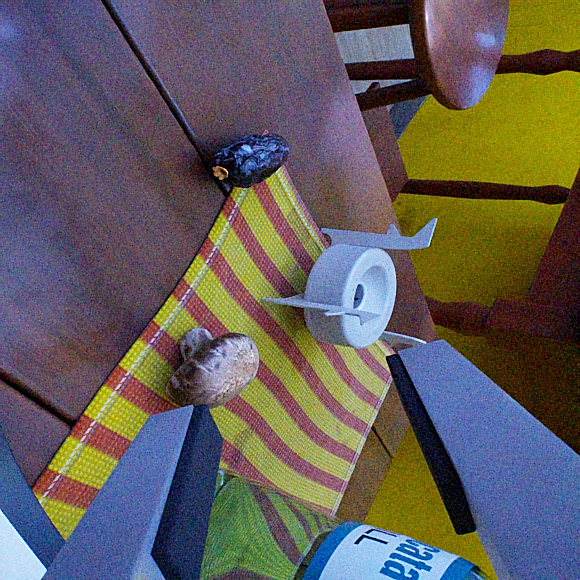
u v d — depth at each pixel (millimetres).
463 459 59
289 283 358
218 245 297
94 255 240
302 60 329
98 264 242
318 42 338
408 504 1121
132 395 269
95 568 58
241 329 327
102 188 237
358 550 250
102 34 225
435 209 1661
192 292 289
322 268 333
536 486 52
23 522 182
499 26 934
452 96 841
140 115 246
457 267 1489
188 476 72
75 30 215
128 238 253
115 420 263
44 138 213
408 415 77
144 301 266
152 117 251
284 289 354
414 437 1211
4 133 201
